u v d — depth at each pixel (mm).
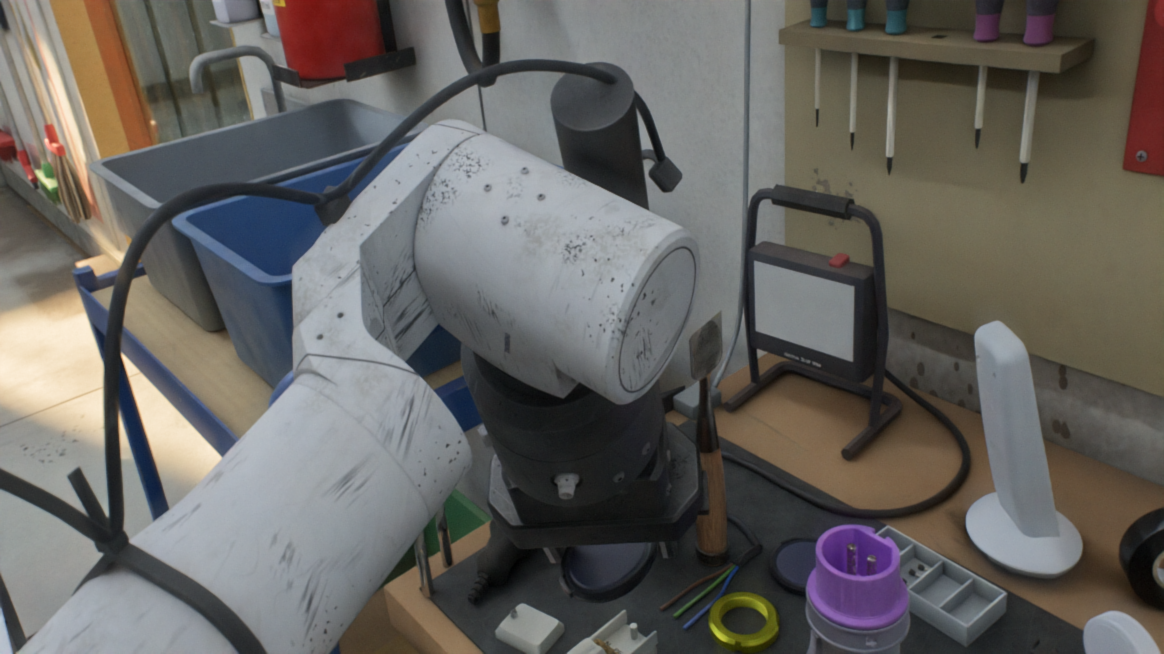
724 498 806
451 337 1168
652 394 451
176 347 1307
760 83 1071
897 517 860
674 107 1188
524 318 364
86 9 3485
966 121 881
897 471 915
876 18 919
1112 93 783
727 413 1028
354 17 1558
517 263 360
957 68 873
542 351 370
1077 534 795
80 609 289
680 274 371
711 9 1094
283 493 306
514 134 1482
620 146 392
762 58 1059
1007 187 871
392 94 1748
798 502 886
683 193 1224
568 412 414
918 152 927
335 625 316
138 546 300
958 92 879
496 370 417
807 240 1067
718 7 1085
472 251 370
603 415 417
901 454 937
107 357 284
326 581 308
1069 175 827
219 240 1225
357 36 1569
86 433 3039
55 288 4074
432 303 407
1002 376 725
